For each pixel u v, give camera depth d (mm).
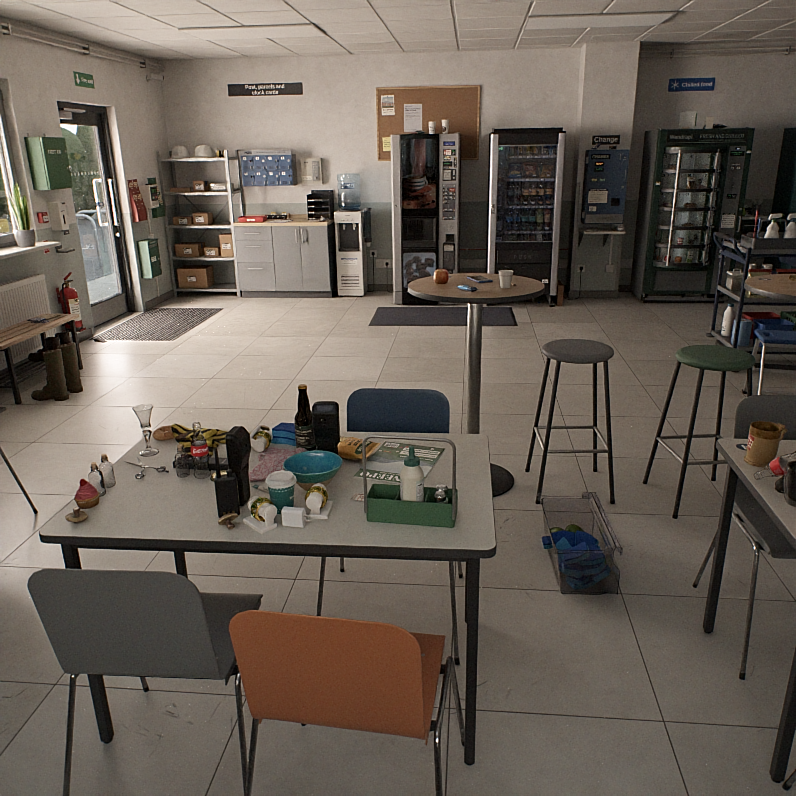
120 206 7509
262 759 2044
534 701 2241
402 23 6033
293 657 1435
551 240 7832
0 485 3772
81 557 3085
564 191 8196
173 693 2300
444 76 7910
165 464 2227
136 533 1825
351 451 2209
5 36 5496
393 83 7986
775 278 3429
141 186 7735
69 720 1799
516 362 5789
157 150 8174
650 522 3296
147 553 3108
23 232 5565
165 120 8367
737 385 5148
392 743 2092
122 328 7134
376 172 8331
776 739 1921
